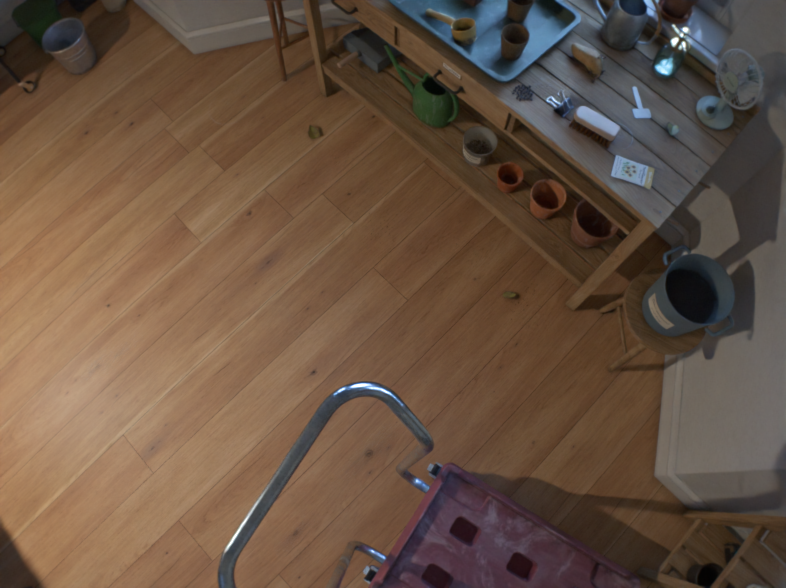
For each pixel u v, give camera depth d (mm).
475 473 2012
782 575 1413
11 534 1936
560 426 2060
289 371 2129
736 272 1730
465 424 2066
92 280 2247
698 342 1742
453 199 2345
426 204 2339
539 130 1497
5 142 2469
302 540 1944
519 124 1649
